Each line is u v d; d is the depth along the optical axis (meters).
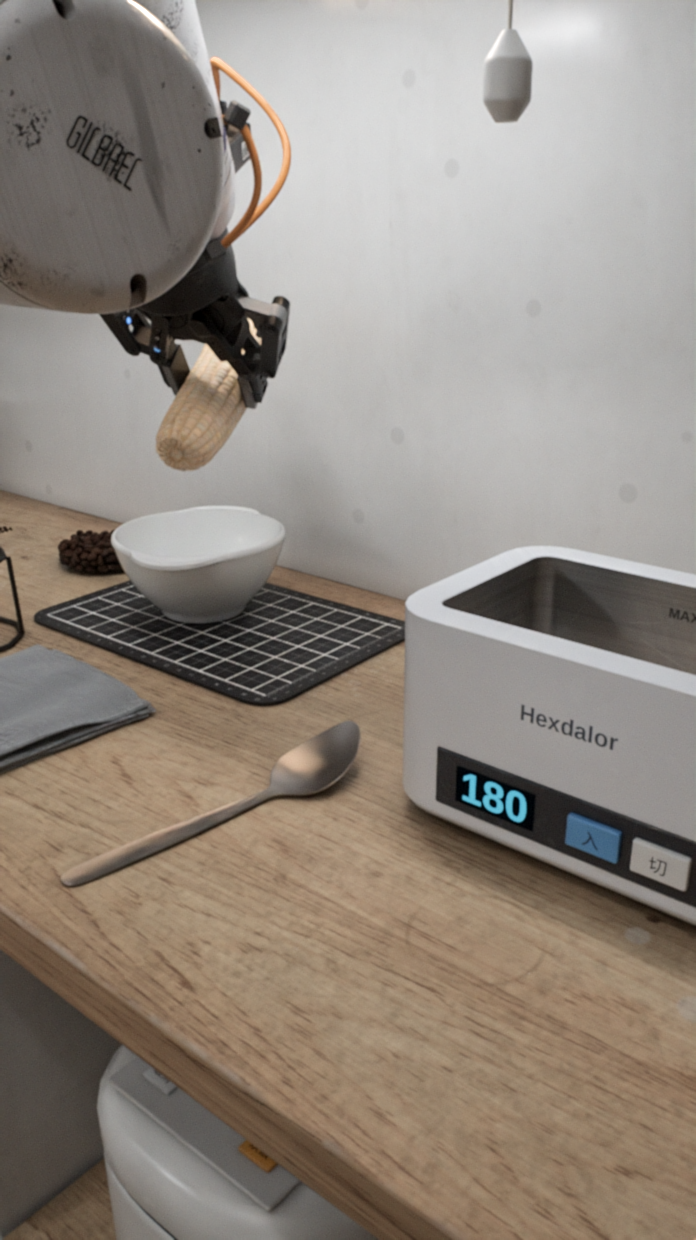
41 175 0.299
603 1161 0.329
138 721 0.632
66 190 0.305
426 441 0.775
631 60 0.595
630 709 0.417
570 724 0.438
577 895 0.464
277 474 0.891
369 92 0.720
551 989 0.406
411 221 0.728
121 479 1.041
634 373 0.651
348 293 0.783
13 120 0.289
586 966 0.418
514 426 0.721
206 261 0.588
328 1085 0.360
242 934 0.439
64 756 0.590
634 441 0.664
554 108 0.635
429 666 0.483
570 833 0.450
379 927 0.443
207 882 0.475
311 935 0.438
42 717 0.613
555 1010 0.395
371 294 0.769
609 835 0.437
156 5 0.440
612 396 0.666
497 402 0.724
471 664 0.465
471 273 0.708
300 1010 0.396
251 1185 0.573
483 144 0.674
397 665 0.712
